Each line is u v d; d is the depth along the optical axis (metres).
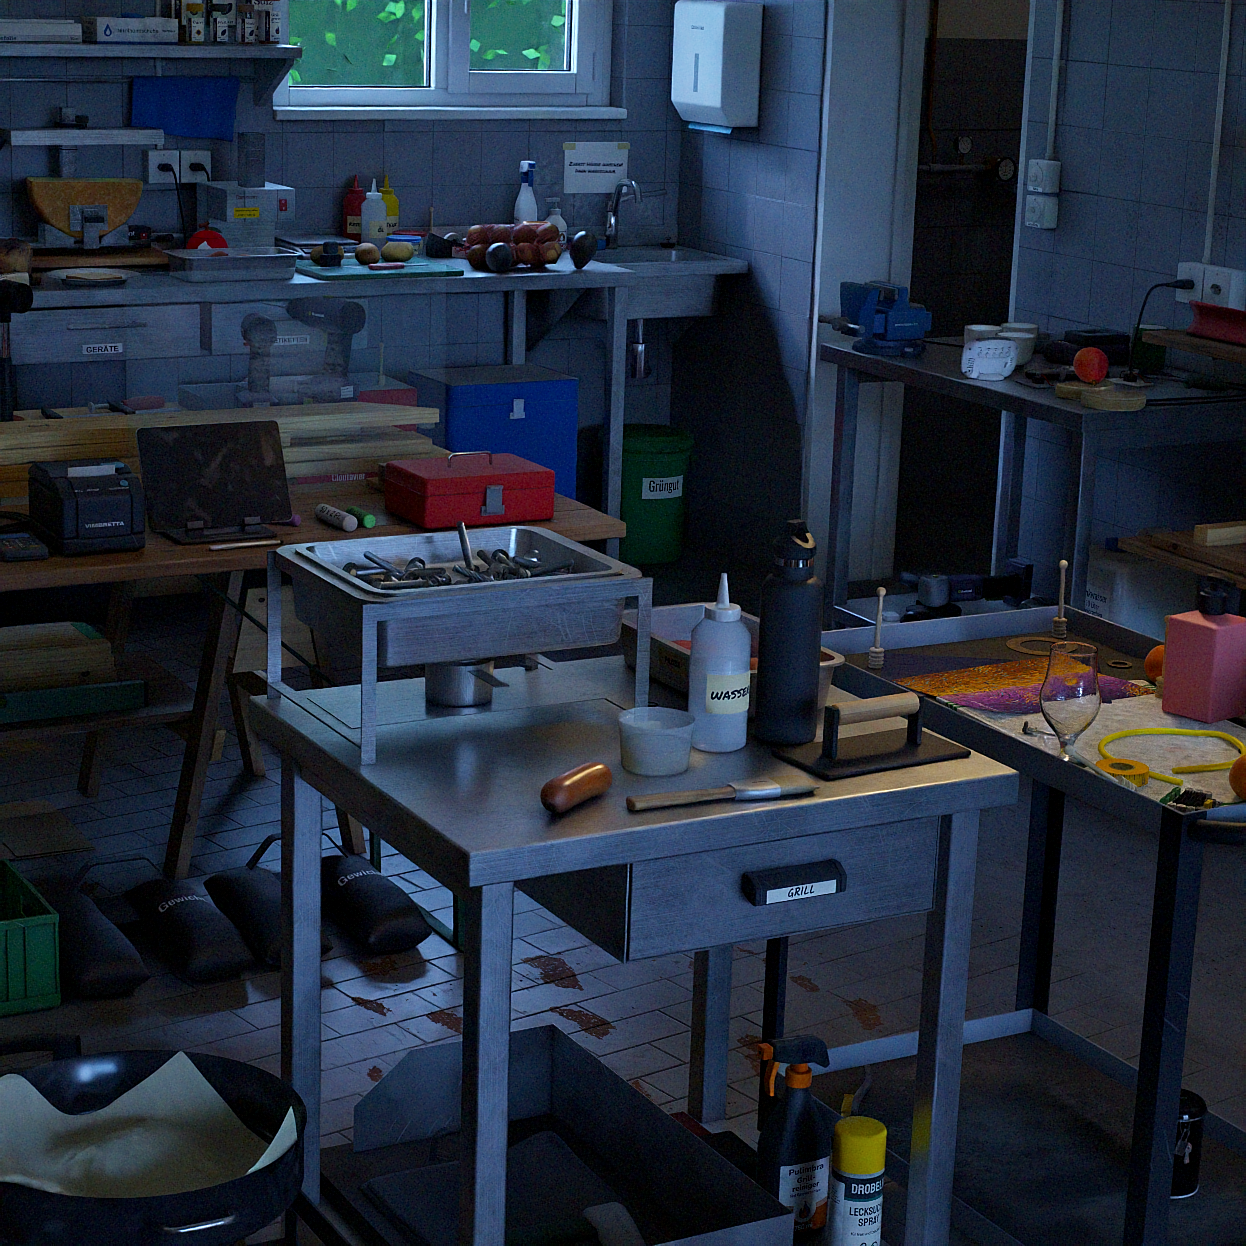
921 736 3.091
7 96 6.874
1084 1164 3.515
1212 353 5.082
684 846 2.822
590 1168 3.411
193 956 4.495
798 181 7.325
